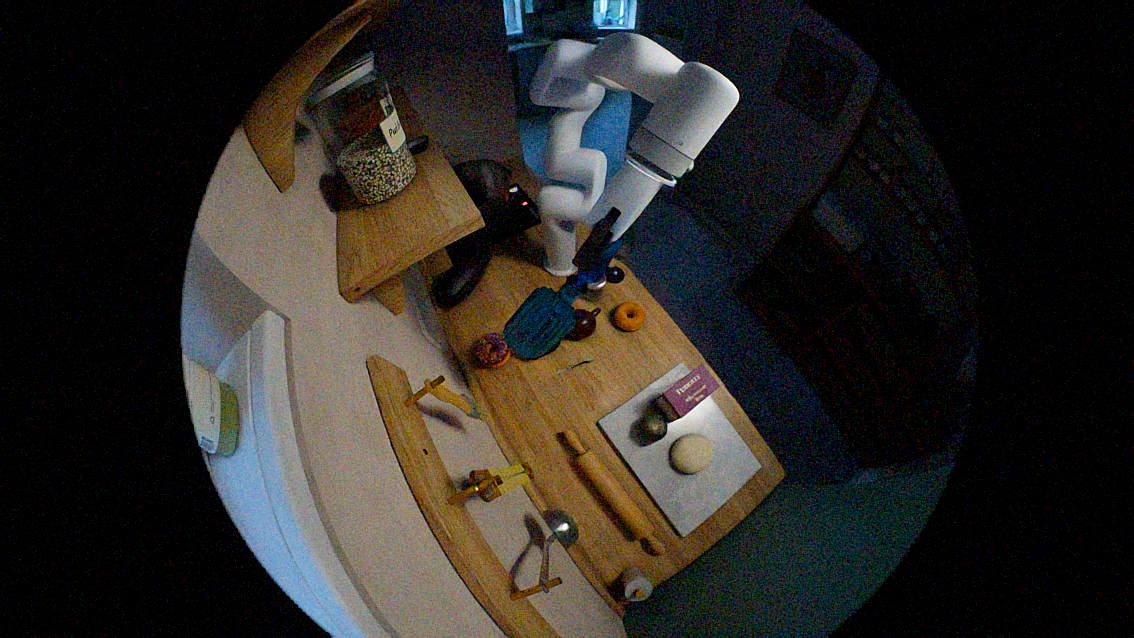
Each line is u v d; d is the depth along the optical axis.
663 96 0.242
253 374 0.117
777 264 1.543
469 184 1.025
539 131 3.008
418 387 0.396
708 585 0.437
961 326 0.545
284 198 0.187
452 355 0.756
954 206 0.389
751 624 0.241
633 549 0.599
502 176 0.968
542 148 2.816
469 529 0.239
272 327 0.140
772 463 0.682
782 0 0.487
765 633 0.197
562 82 0.471
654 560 0.583
